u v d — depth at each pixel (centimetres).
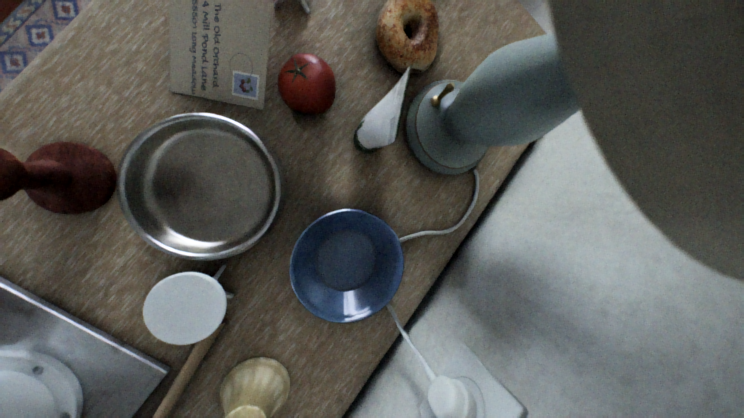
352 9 31.6
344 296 31.6
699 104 5.4
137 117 27.0
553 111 18.1
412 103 32.2
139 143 22.9
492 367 23.1
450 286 34.8
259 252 30.2
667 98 5.7
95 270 26.7
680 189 6.6
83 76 25.8
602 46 6.1
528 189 34.3
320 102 26.4
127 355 26.8
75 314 26.4
